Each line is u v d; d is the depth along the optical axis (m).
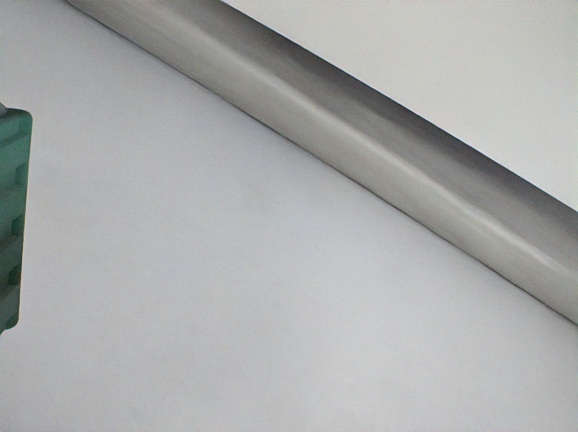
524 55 0.302
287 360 0.329
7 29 0.334
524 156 0.330
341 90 0.373
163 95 0.357
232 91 0.364
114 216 0.321
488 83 0.312
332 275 0.358
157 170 0.339
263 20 0.314
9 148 0.086
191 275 0.326
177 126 0.353
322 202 0.372
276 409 0.318
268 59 0.360
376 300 0.363
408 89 0.321
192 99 0.363
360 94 0.378
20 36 0.335
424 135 0.386
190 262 0.328
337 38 0.313
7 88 0.322
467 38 0.302
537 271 0.396
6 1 0.339
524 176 0.336
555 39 0.295
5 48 0.329
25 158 0.092
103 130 0.335
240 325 0.326
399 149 0.374
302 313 0.342
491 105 0.318
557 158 0.327
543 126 0.319
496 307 0.395
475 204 0.382
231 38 0.355
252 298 0.334
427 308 0.375
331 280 0.356
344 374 0.339
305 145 0.375
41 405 0.276
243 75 0.358
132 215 0.325
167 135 0.349
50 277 0.298
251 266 0.340
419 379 0.356
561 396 0.391
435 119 0.327
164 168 0.341
